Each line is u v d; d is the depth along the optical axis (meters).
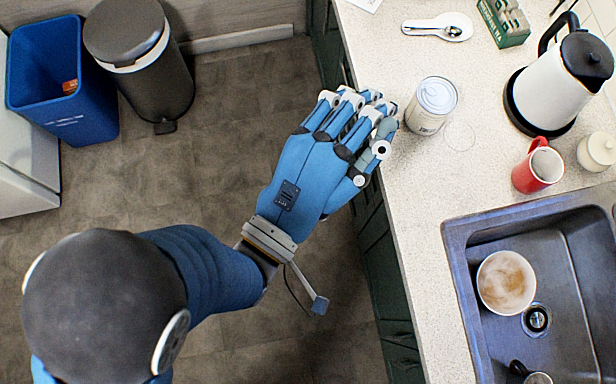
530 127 0.981
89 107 1.602
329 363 1.714
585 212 1.003
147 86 1.627
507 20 1.000
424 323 0.885
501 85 1.028
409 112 0.951
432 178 0.963
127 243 0.280
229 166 1.902
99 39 1.428
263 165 1.908
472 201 0.953
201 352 1.706
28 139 1.605
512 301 1.053
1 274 1.746
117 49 1.423
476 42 1.056
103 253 0.265
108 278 0.255
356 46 1.039
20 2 1.457
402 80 1.020
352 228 1.853
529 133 0.983
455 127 0.995
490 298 1.065
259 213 0.713
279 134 1.946
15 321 1.699
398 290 1.223
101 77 1.758
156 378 0.296
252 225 0.696
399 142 0.981
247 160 1.912
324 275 1.801
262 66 2.028
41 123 1.600
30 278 0.261
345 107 0.689
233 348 1.715
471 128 0.996
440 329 0.882
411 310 0.913
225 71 2.016
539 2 1.098
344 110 0.688
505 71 1.038
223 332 1.730
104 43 1.424
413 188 0.955
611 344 0.987
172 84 1.722
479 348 0.872
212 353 1.707
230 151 1.919
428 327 0.883
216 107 1.969
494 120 1.003
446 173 0.967
